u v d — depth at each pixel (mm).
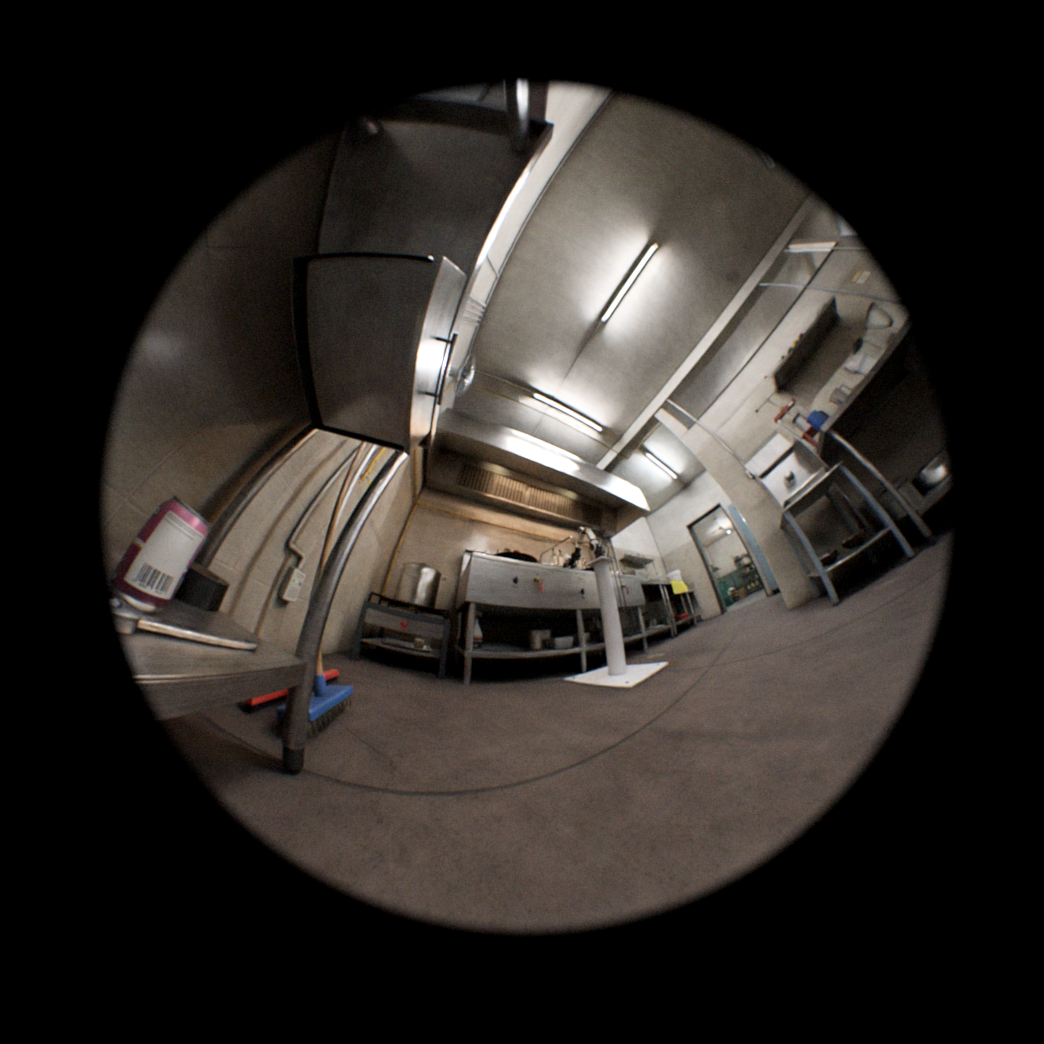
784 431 641
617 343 1666
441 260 115
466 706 452
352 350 197
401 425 349
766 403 764
